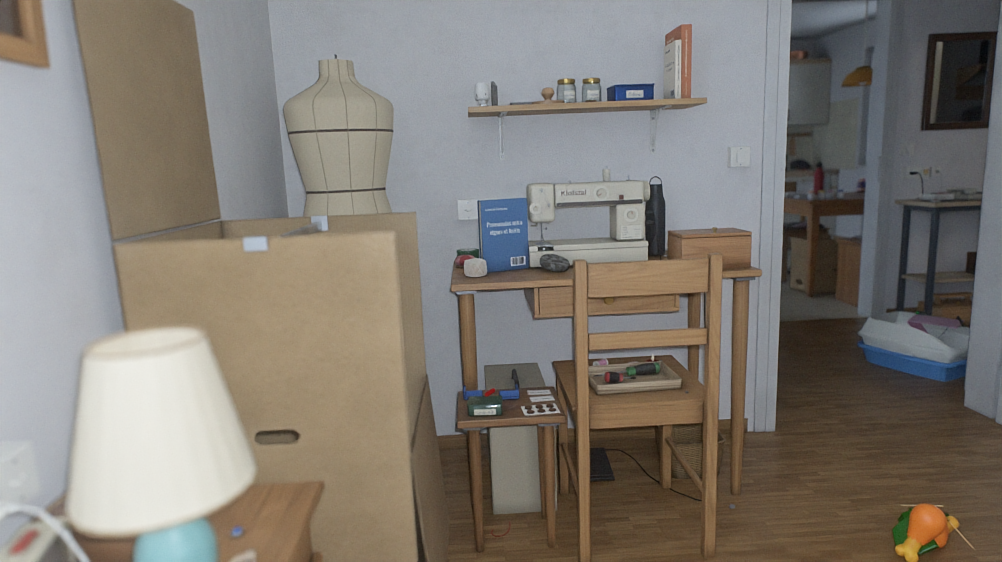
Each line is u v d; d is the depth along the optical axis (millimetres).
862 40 6666
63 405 1015
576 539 1883
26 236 949
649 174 2369
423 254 2385
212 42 1698
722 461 2325
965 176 4074
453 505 2101
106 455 669
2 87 914
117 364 671
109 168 1114
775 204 2397
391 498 1219
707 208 2401
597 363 1969
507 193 2359
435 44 2256
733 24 2287
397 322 1159
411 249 1634
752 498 2066
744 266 1967
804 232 5421
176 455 686
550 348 2471
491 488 2104
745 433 2551
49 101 1017
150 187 1254
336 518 1221
